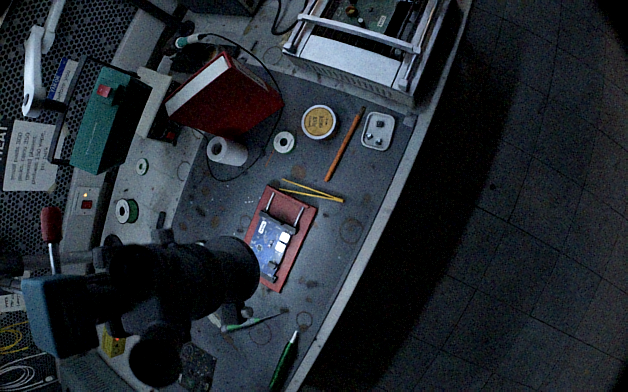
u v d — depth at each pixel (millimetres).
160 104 567
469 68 1156
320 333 555
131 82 353
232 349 613
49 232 235
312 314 558
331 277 547
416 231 1240
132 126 454
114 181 762
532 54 1047
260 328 592
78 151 344
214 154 541
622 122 883
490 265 1135
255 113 553
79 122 553
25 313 543
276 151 582
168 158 672
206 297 321
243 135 605
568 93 994
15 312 509
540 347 1032
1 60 310
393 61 447
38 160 487
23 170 457
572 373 952
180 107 425
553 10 978
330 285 548
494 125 1129
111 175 745
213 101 455
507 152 1113
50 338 164
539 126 1057
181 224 653
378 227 525
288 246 564
